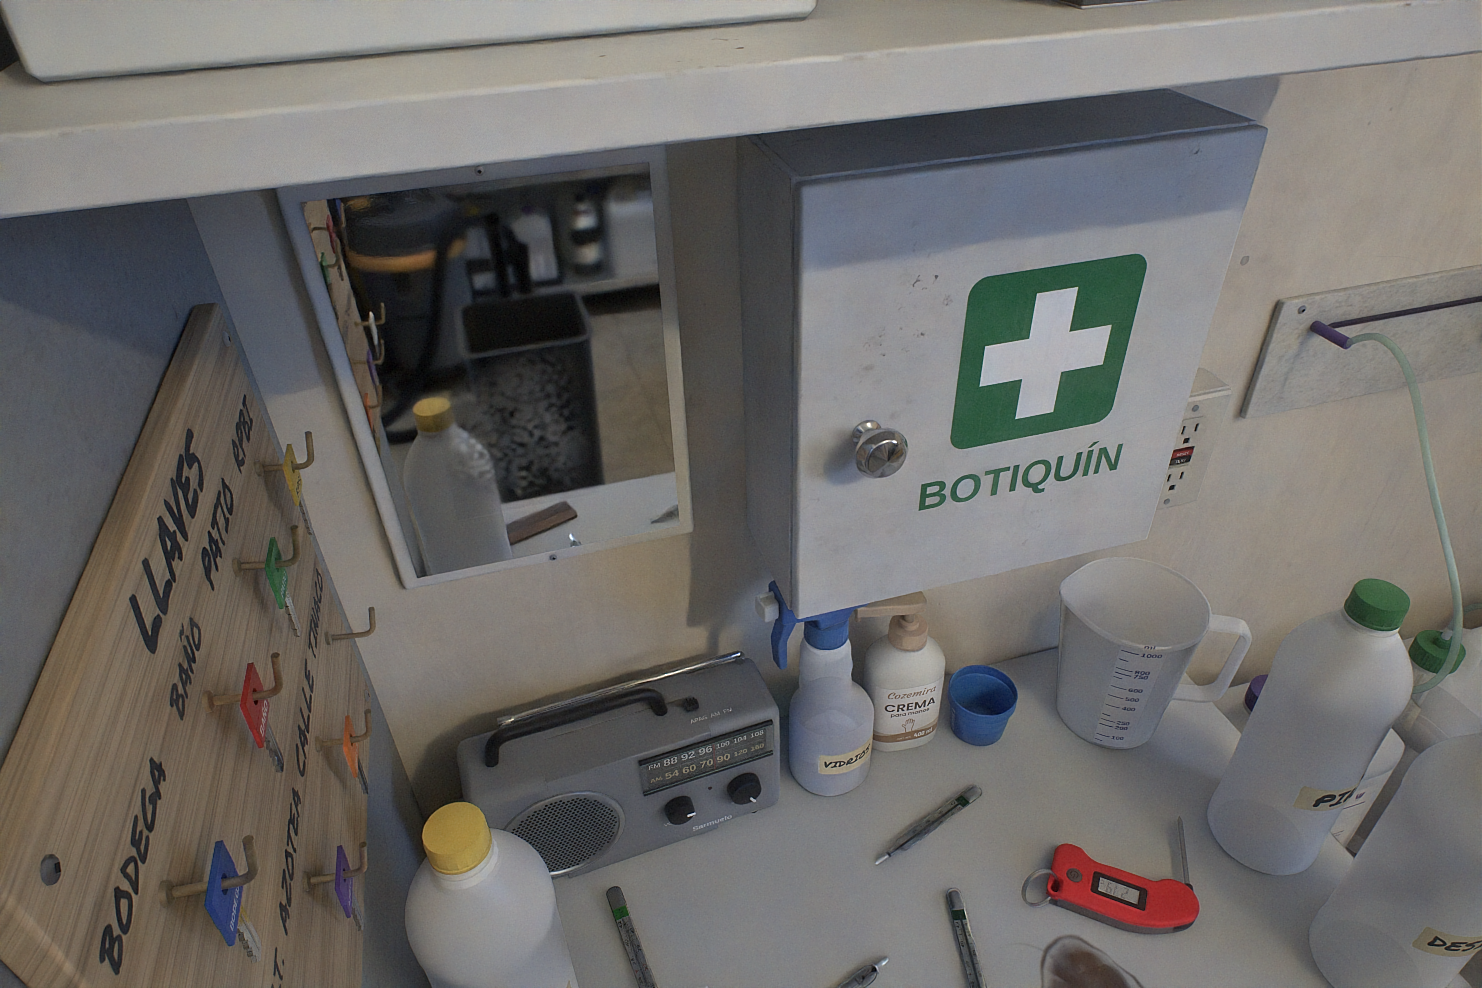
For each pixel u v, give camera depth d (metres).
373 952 0.583
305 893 0.434
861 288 0.524
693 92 0.262
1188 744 0.863
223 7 0.261
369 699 0.649
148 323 0.416
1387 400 0.896
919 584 0.678
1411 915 0.606
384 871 0.653
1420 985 0.635
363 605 0.695
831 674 0.746
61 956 0.238
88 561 0.315
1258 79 0.656
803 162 0.510
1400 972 0.633
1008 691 0.870
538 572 0.723
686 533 0.743
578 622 0.764
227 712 0.382
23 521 0.284
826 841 0.793
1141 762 0.848
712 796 0.773
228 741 0.376
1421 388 0.900
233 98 0.244
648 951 0.721
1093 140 0.528
